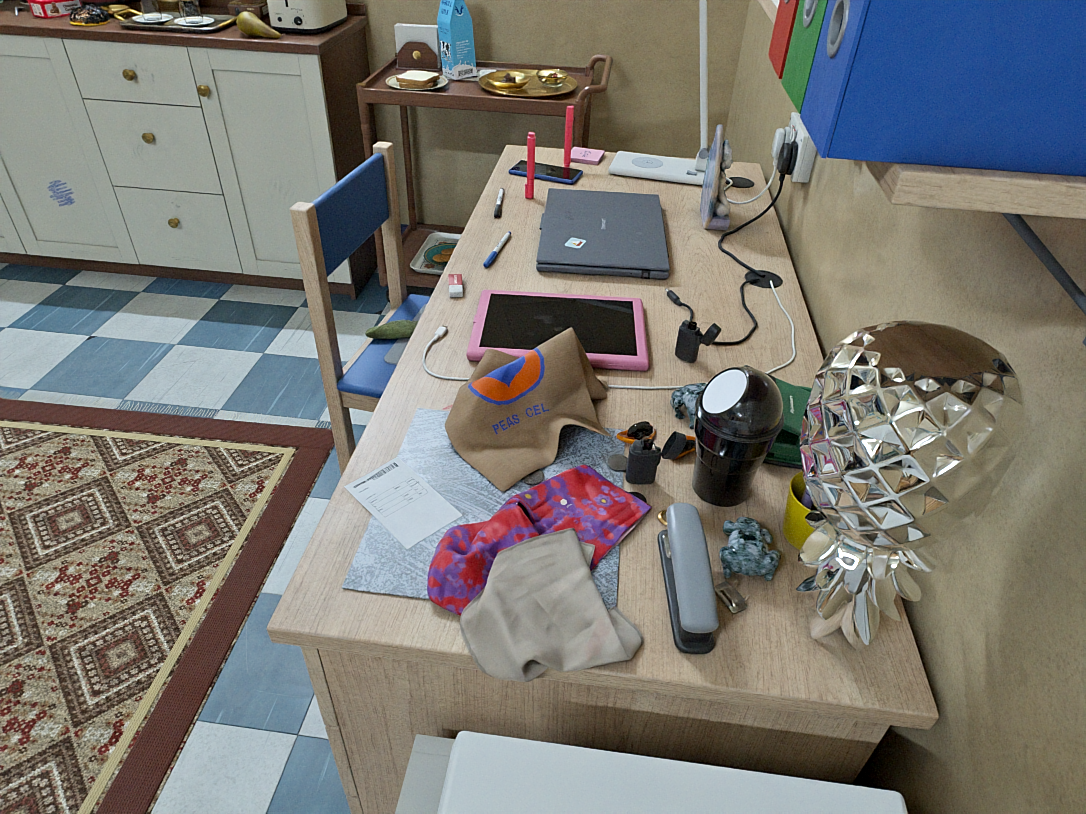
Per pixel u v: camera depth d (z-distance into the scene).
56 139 2.378
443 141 2.668
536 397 0.928
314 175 2.341
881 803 0.513
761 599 0.722
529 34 2.411
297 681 1.444
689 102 2.478
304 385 2.215
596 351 1.034
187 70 2.177
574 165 1.674
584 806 0.505
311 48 2.080
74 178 2.458
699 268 1.285
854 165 1.079
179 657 1.474
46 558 1.662
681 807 0.507
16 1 2.423
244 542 1.717
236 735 1.354
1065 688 0.504
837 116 0.352
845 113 0.351
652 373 1.025
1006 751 0.563
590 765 0.528
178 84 2.207
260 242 2.519
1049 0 0.313
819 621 0.679
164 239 2.551
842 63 0.345
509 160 1.686
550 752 0.534
